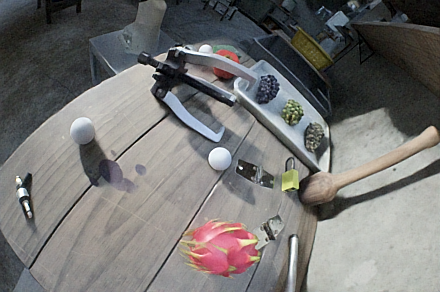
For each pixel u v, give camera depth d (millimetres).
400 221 204
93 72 585
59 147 170
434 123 217
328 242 335
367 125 483
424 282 78
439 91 192
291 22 3640
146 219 211
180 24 1943
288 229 341
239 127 402
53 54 771
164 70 273
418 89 306
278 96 582
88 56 995
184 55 260
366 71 690
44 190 132
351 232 299
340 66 1094
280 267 283
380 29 348
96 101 236
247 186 337
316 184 357
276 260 287
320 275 278
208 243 180
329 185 339
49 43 752
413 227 168
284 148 463
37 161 137
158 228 214
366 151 423
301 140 530
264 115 415
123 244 175
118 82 277
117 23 1332
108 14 1311
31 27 590
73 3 875
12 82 455
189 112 343
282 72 657
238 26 3050
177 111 303
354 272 217
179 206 248
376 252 209
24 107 533
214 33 2291
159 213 226
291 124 520
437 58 133
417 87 313
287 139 443
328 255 305
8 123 414
